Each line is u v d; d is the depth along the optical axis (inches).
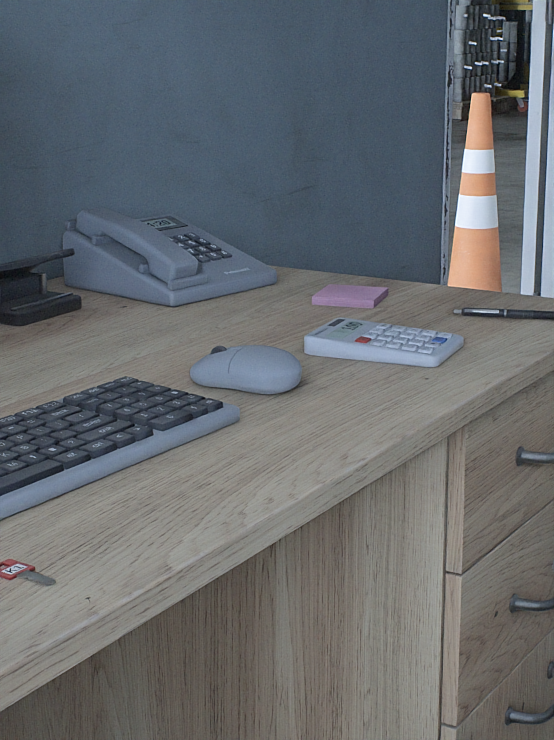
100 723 67.15
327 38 93.44
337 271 98.93
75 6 71.60
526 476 59.55
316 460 44.48
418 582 55.88
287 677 60.49
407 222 107.33
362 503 56.44
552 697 66.59
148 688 64.97
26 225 70.67
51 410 46.73
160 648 64.01
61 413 46.29
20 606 34.03
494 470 56.32
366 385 52.87
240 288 69.00
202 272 68.49
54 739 69.10
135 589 34.97
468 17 471.64
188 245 71.03
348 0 95.14
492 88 494.15
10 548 37.56
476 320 63.15
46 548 37.56
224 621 61.64
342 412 49.51
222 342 59.40
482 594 57.03
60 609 33.85
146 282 66.54
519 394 57.55
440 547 54.98
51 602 34.24
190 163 82.02
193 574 36.89
